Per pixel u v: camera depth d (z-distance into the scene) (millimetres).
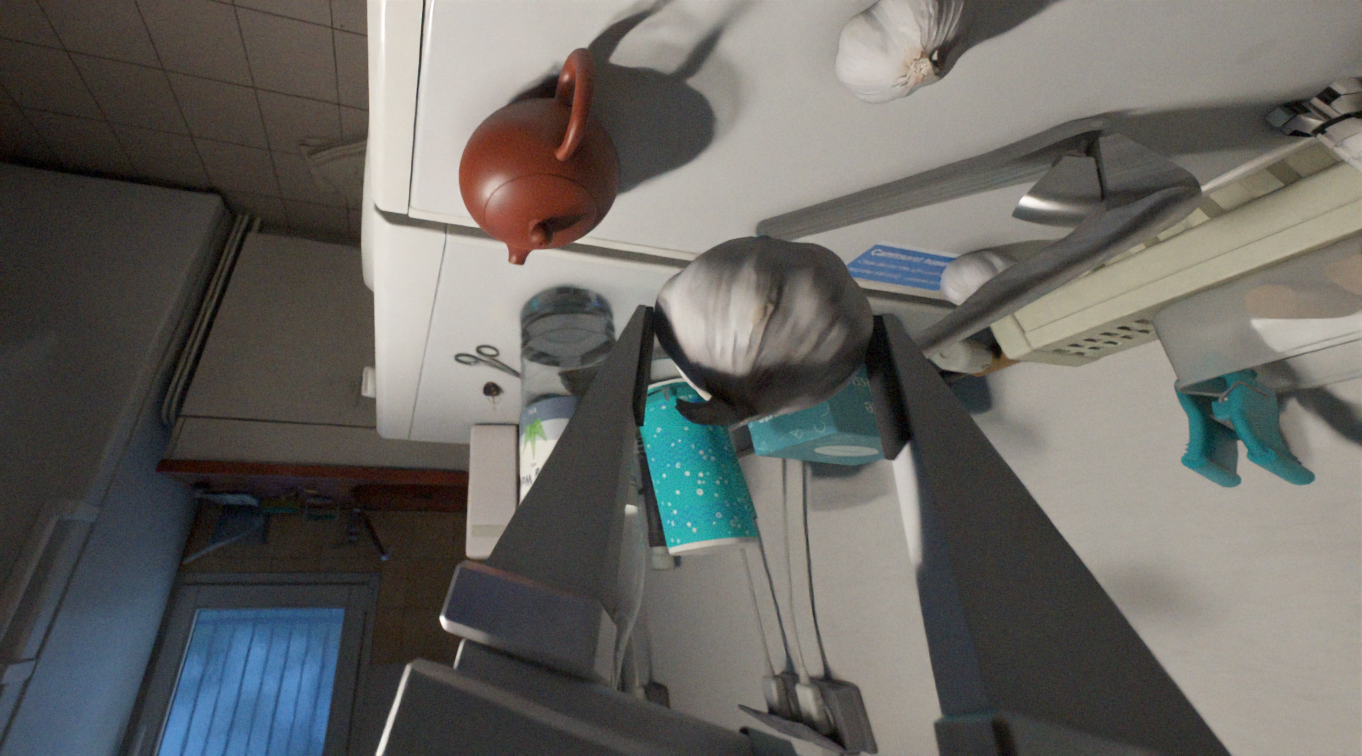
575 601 84
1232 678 357
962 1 191
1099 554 431
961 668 73
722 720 859
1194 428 339
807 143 288
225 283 1565
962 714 72
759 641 799
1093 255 250
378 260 400
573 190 237
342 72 1154
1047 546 76
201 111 1245
